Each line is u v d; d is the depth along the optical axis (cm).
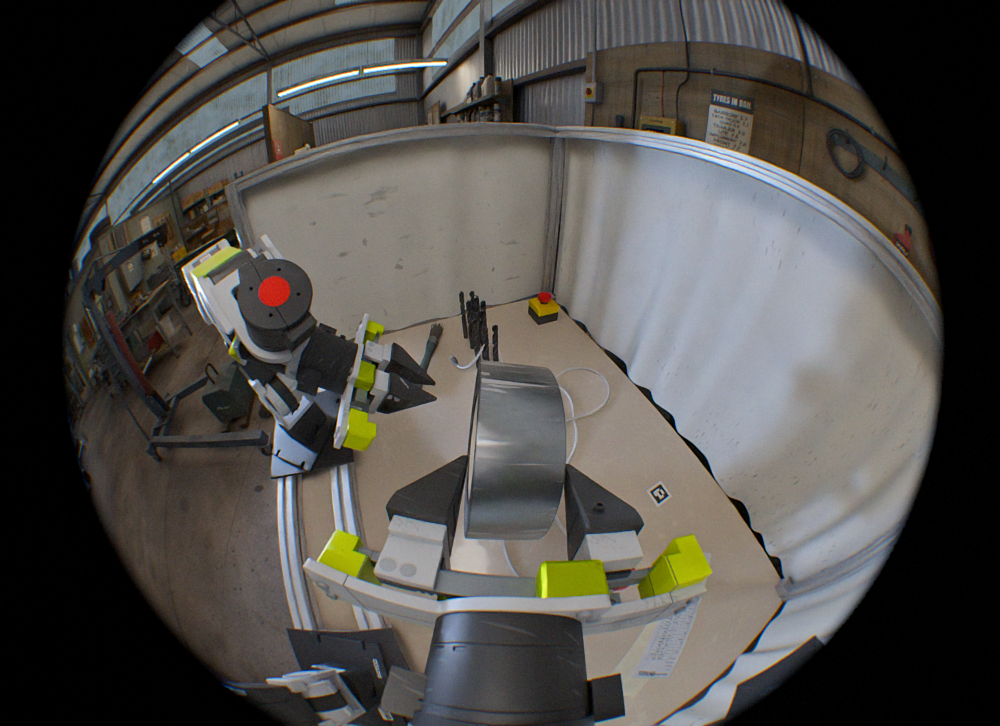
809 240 18.7
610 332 69.2
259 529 78.4
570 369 66.5
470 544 36.8
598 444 51.1
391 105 464.1
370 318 75.2
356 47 310.6
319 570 6.2
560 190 67.5
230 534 68.8
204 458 96.7
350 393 21.1
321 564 6.5
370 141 43.1
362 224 57.6
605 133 43.3
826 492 16.4
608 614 5.8
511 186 65.9
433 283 75.8
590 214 62.1
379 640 19.5
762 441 31.0
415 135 45.8
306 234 52.0
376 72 384.8
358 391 21.8
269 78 244.9
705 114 64.3
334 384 21.6
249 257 17.5
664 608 5.8
